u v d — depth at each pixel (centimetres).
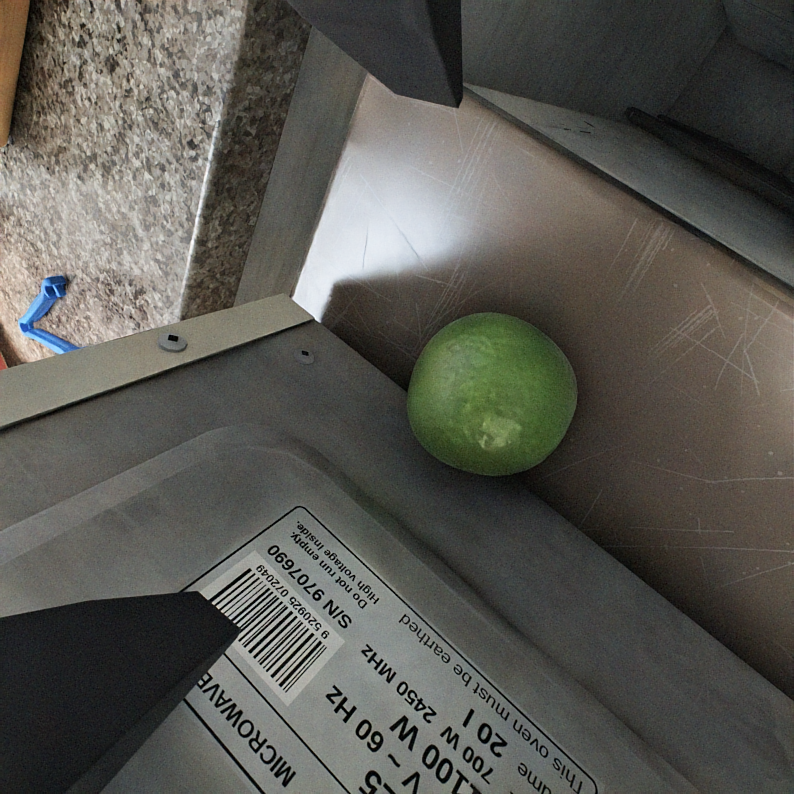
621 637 14.1
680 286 14.2
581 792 10.1
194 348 16.0
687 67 66.3
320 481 13.4
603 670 13.1
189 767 8.1
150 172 19.9
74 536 10.1
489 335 14.1
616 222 14.6
